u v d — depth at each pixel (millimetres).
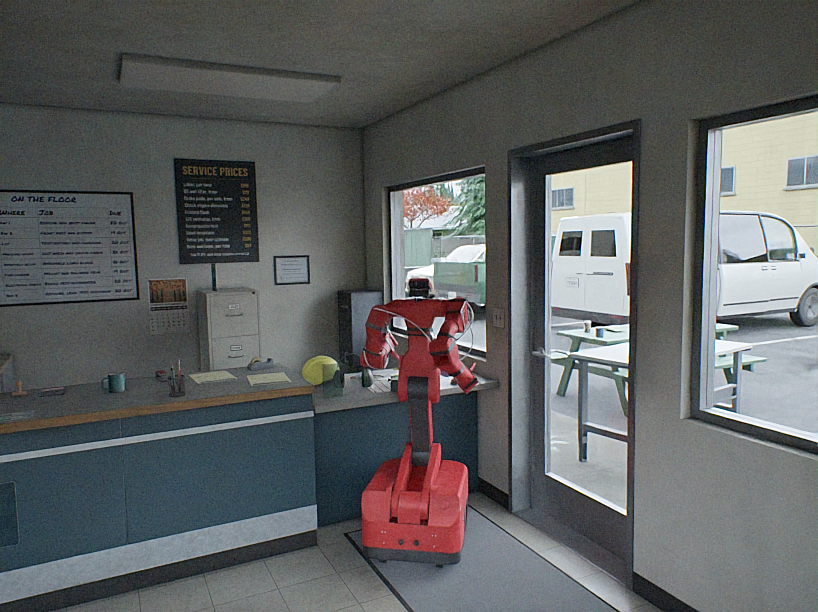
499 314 3840
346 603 2930
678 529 2727
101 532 2992
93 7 2701
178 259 5037
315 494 3452
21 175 4529
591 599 2918
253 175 5232
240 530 3281
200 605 2944
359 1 2669
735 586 2497
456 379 3378
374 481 3393
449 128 4254
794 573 2278
